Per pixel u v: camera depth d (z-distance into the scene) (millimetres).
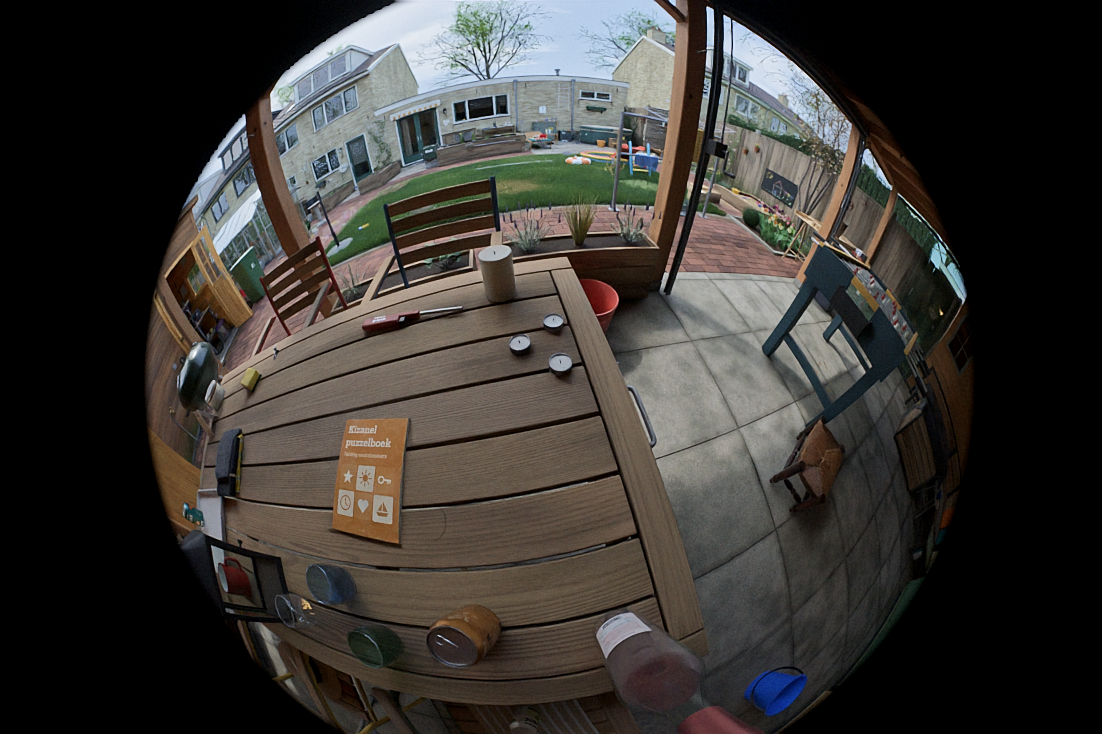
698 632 223
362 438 381
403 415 416
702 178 976
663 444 1166
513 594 274
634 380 1354
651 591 272
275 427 383
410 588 261
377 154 5601
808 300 1007
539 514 339
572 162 3947
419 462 373
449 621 175
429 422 411
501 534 322
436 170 4813
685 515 981
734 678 429
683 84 551
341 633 176
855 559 596
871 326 583
